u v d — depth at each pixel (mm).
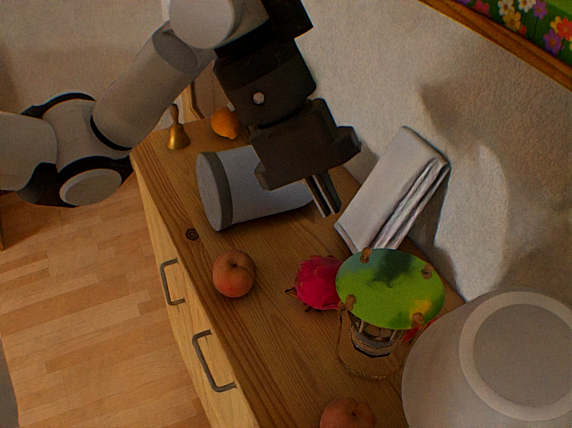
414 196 864
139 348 1957
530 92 607
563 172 608
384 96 920
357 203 954
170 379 1869
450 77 738
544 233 678
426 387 466
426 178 842
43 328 2035
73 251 2299
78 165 572
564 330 405
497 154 709
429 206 916
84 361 1931
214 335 890
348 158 530
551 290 701
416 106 844
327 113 525
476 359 414
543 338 407
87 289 2152
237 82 482
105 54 2265
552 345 403
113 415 1788
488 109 691
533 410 388
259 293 933
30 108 576
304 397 802
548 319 412
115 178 601
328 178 581
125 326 2024
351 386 810
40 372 1907
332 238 1013
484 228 796
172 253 1154
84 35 2156
